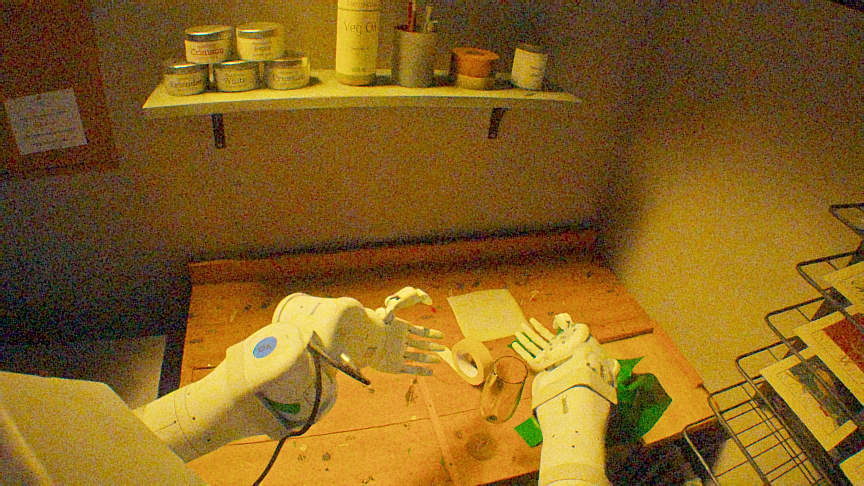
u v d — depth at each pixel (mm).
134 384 825
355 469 733
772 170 763
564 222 1300
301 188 1028
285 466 721
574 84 1046
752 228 823
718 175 897
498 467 758
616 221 1257
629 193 1192
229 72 720
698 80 913
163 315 1126
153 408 462
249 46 707
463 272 1186
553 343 703
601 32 980
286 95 743
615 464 949
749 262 836
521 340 904
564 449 503
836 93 608
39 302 994
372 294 1088
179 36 767
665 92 1018
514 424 833
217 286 1053
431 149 1056
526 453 783
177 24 753
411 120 1001
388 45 890
